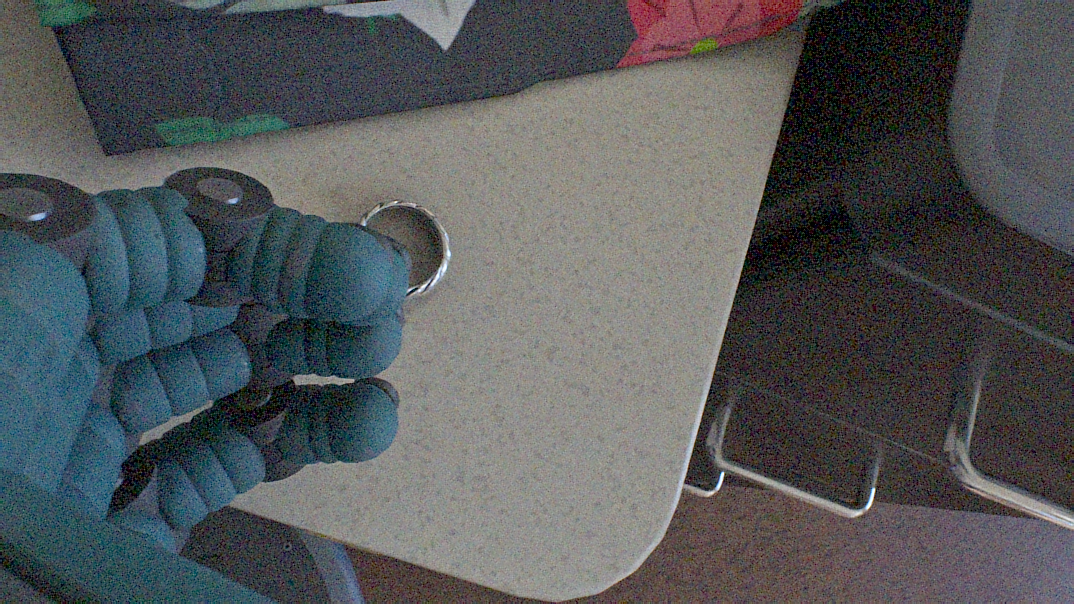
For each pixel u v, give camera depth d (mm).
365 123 176
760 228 251
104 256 85
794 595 1031
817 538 1052
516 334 179
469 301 177
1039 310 206
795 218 237
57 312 76
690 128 199
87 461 107
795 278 244
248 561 654
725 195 199
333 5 163
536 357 179
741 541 1021
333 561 674
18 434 66
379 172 175
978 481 282
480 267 179
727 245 198
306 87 166
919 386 302
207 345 124
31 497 56
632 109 195
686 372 189
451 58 176
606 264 188
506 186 183
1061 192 212
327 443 136
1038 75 216
